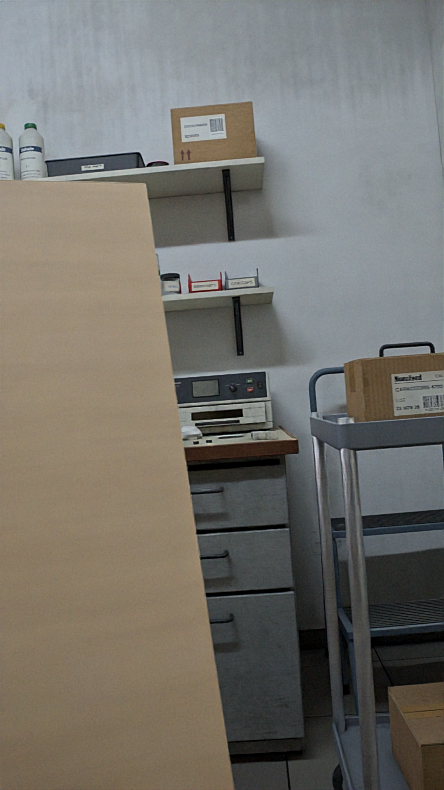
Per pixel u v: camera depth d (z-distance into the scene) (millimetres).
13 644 575
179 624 622
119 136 2256
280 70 2235
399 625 1679
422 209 2209
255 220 2233
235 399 1884
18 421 635
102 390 669
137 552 631
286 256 2227
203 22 2248
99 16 2264
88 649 592
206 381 1888
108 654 595
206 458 1480
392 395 1017
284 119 2232
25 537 605
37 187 717
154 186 2117
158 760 580
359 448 954
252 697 1502
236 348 2231
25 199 708
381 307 2212
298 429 2219
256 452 1476
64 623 592
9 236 690
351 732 1353
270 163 2233
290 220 2228
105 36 2262
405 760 1153
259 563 1505
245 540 1507
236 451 1478
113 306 701
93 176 1995
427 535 2197
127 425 666
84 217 722
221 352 2233
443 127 2160
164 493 656
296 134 2230
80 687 580
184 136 2006
